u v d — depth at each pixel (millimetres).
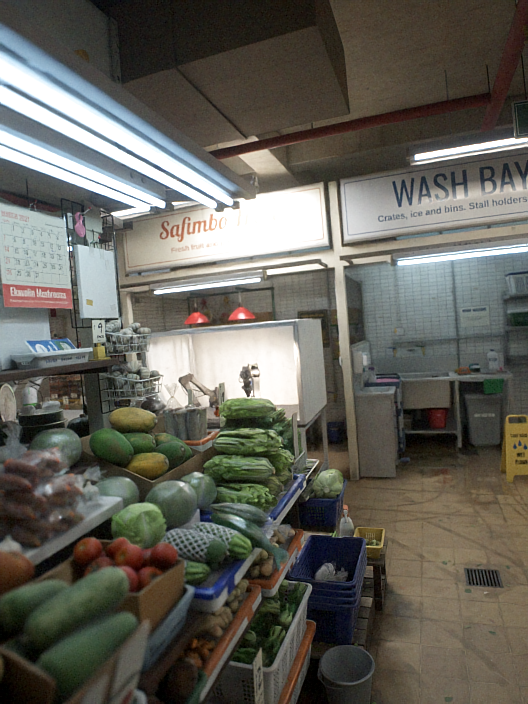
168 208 1826
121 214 4318
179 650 955
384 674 1939
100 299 1792
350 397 4451
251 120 2378
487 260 5501
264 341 4643
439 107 3074
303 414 3584
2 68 777
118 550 1030
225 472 1644
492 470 4399
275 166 4261
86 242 1779
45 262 1558
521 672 1860
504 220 3869
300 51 1795
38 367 1433
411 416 5466
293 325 3562
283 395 4623
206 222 4783
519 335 5440
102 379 1826
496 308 5504
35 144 1227
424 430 5330
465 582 2578
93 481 1490
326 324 6185
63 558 1121
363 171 5490
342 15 2614
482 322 5562
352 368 4506
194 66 1840
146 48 1867
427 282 5744
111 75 1863
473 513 3484
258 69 1902
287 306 6359
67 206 1785
